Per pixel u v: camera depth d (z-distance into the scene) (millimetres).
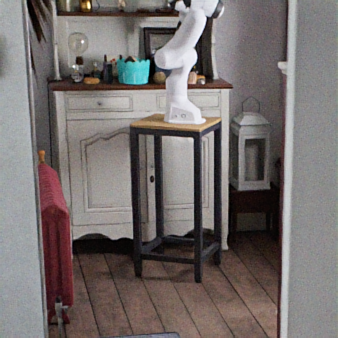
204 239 6343
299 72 953
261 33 6160
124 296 5302
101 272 5678
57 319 4966
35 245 3070
